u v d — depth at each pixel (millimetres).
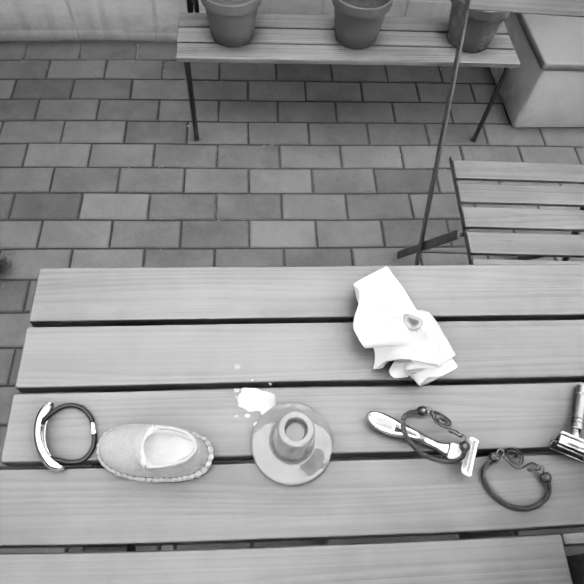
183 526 582
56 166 1765
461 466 627
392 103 1984
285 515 593
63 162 1772
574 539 594
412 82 2044
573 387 681
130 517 584
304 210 1725
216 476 609
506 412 661
